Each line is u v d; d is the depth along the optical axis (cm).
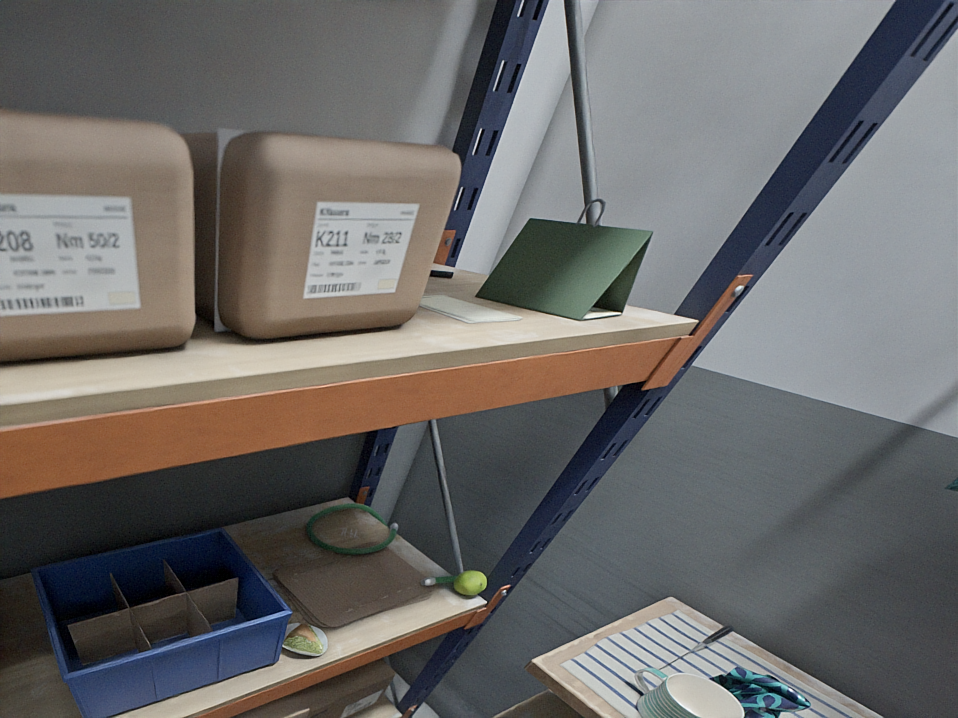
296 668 91.2
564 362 55.7
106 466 39.4
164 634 92.2
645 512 96.0
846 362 67.9
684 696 75.3
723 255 58.0
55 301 35.3
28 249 32.5
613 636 87.4
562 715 114.0
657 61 73.8
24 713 81.5
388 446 125.5
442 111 79.1
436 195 42.1
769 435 77.1
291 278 41.5
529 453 112.8
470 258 102.0
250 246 39.2
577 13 64.0
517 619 131.8
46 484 38.2
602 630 88.6
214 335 47.2
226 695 85.9
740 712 68.1
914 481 66.3
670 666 82.6
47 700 83.6
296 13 63.1
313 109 71.4
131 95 62.0
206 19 60.0
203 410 39.5
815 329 69.3
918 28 42.9
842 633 77.5
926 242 59.4
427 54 72.5
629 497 97.6
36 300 34.8
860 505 71.3
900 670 73.4
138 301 37.7
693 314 62.1
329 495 140.3
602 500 102.3
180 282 38.0
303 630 92.8
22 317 35.3
